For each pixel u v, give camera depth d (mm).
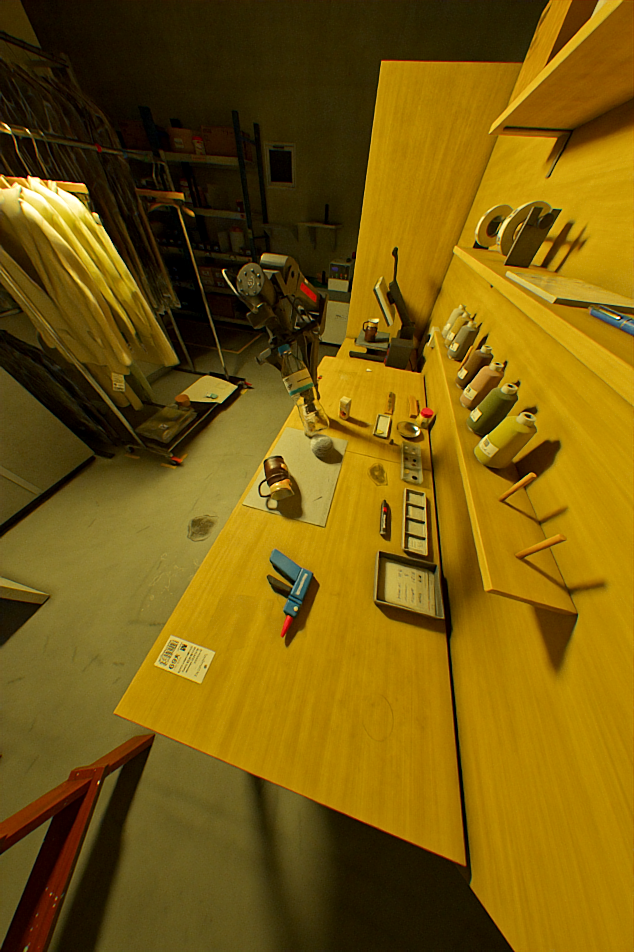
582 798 236
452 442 756
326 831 773
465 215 1250
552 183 543
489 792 339
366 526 685
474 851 340
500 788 324
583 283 348
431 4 1810
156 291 1836
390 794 372
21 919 547
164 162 1372
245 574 576
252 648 482
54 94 1147
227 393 2234
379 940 663
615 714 227
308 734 409
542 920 245
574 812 240
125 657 1026
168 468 1740
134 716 410
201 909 676
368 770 387
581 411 337
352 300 1679
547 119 473
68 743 859
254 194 2860
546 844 257
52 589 1179
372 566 609
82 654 1024
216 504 1563
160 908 673
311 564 603
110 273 1047
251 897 692
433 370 1199
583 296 279
